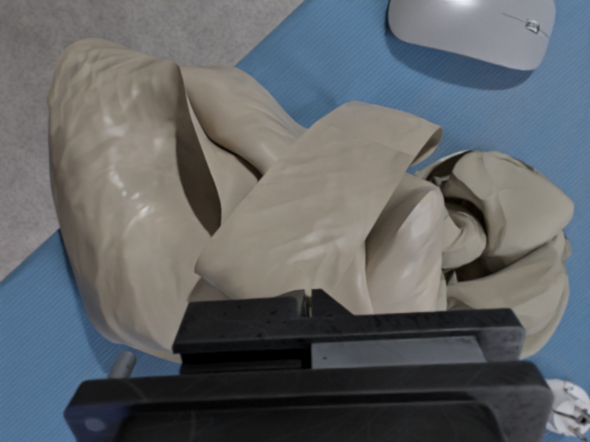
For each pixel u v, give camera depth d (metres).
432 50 0.294
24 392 0.301
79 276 0.244
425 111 0.297
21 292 0.295
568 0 0.295
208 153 0.209
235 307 0.115
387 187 0.199
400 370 0.092
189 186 0.252
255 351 0.110
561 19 0.296
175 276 0.218
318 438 0.084
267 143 0.215
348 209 0.192
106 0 1.133
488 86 0.298
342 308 0.150
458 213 0.269
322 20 0.289
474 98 0.298
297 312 0.115
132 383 0.095
